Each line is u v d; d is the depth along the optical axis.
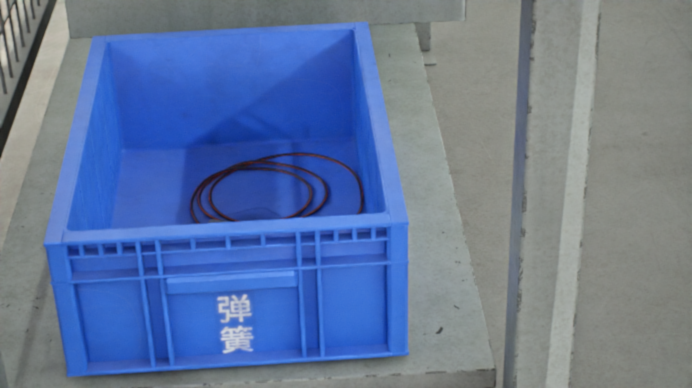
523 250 1.012
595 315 1.496
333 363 1.149
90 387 1.129
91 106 1.261
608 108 1.933
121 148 1.456
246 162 1.420
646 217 1.672
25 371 1.151
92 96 1.280
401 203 1.092
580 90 0.941
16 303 1.240
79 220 1.139
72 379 1.140
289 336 1.138
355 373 1.136
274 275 1.082
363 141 1.338
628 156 1.808
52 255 1.061
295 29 1.404
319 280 1.093
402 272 1.094
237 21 1.523
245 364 1.133
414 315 1.207
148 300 1.101
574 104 0.947
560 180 0.980
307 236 1.083
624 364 1.419
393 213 1.079
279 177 1.402
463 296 1.230
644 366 1.415
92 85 1.300
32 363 1.160
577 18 0.912
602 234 1.641
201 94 1.431
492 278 1.565
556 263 1.020
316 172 1.410
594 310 1.505
